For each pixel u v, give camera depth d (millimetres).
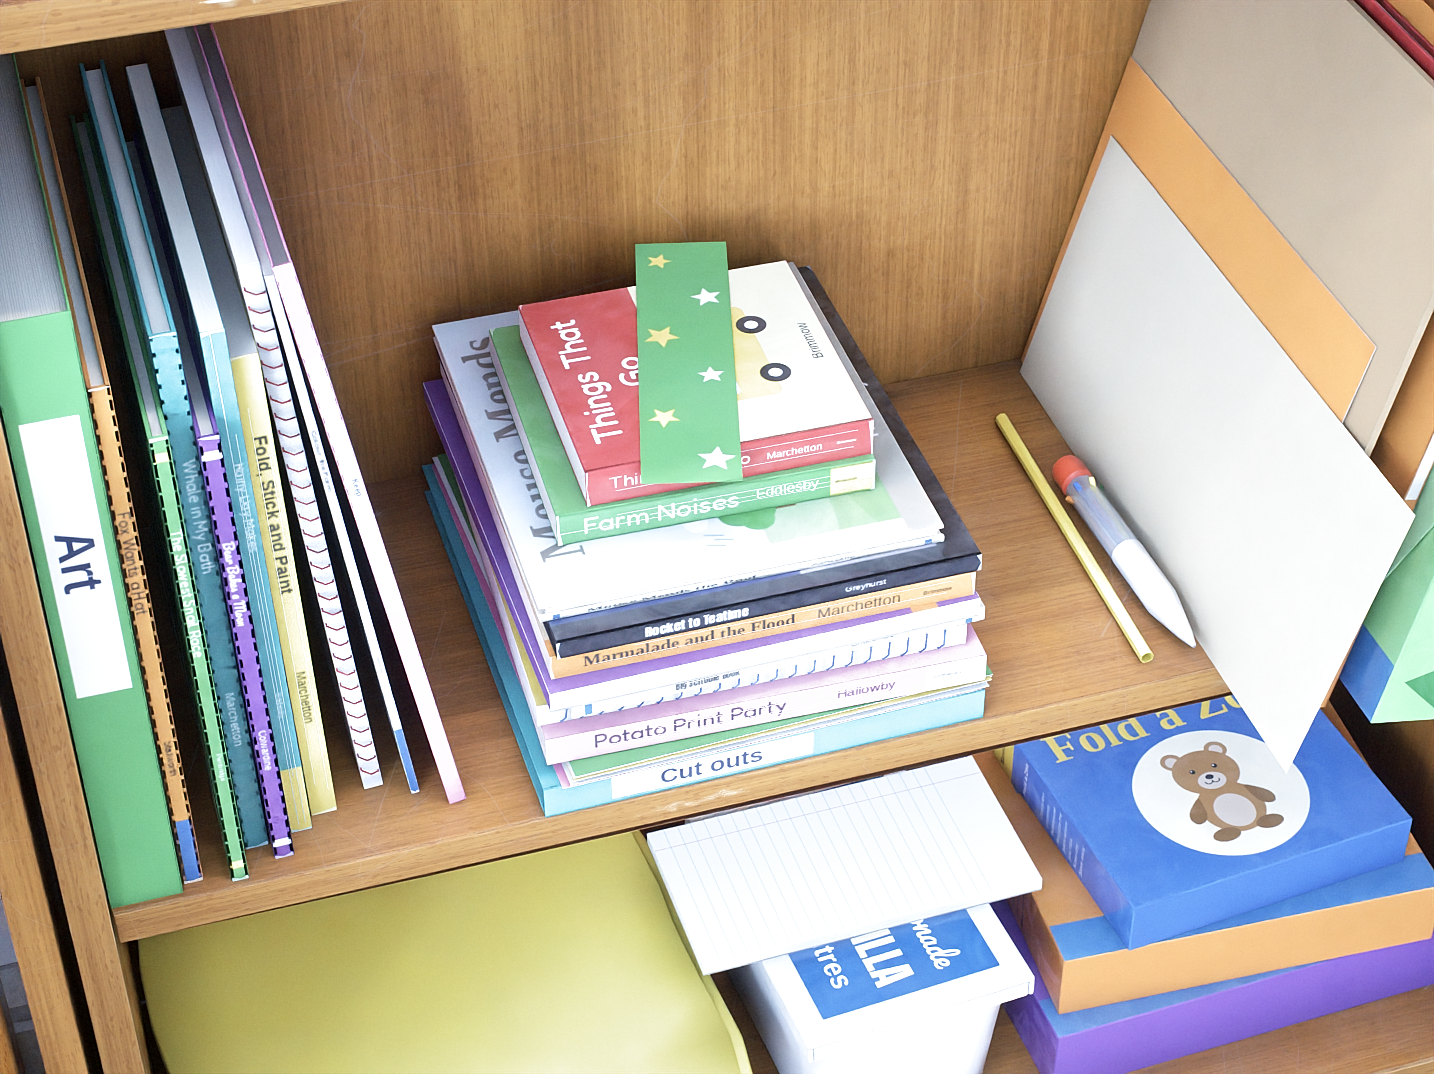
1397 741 1676
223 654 1167
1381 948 1596
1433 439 1216
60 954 1205
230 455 1109
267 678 1188
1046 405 1488
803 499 1261
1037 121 1431
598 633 1207
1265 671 1291
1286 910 1557
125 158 1159
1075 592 1373
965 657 1275
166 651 1345
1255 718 1297
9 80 1166
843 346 1372
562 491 1241
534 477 1274
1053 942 1542
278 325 1088
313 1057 1480
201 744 1257
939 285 1479
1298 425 1272
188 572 1112
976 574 1385
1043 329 1493
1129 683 1321
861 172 1417
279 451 1176
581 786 1250
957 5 1371
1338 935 1575
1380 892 1567
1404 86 1200
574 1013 1503
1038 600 1369
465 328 1371
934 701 1287
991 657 1337
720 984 1642
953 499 1431
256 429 1115
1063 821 1576
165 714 1161
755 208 1411
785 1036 1532
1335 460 1245
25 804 1157
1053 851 1593
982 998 1488
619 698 1230
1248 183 1317
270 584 1167
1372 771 1593
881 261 1457
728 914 1520
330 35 1278
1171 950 1545
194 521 1119
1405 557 1255
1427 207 1185
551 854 1595
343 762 1284
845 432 1248
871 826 1572
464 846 1249
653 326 1304
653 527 1247
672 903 1568
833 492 1264
